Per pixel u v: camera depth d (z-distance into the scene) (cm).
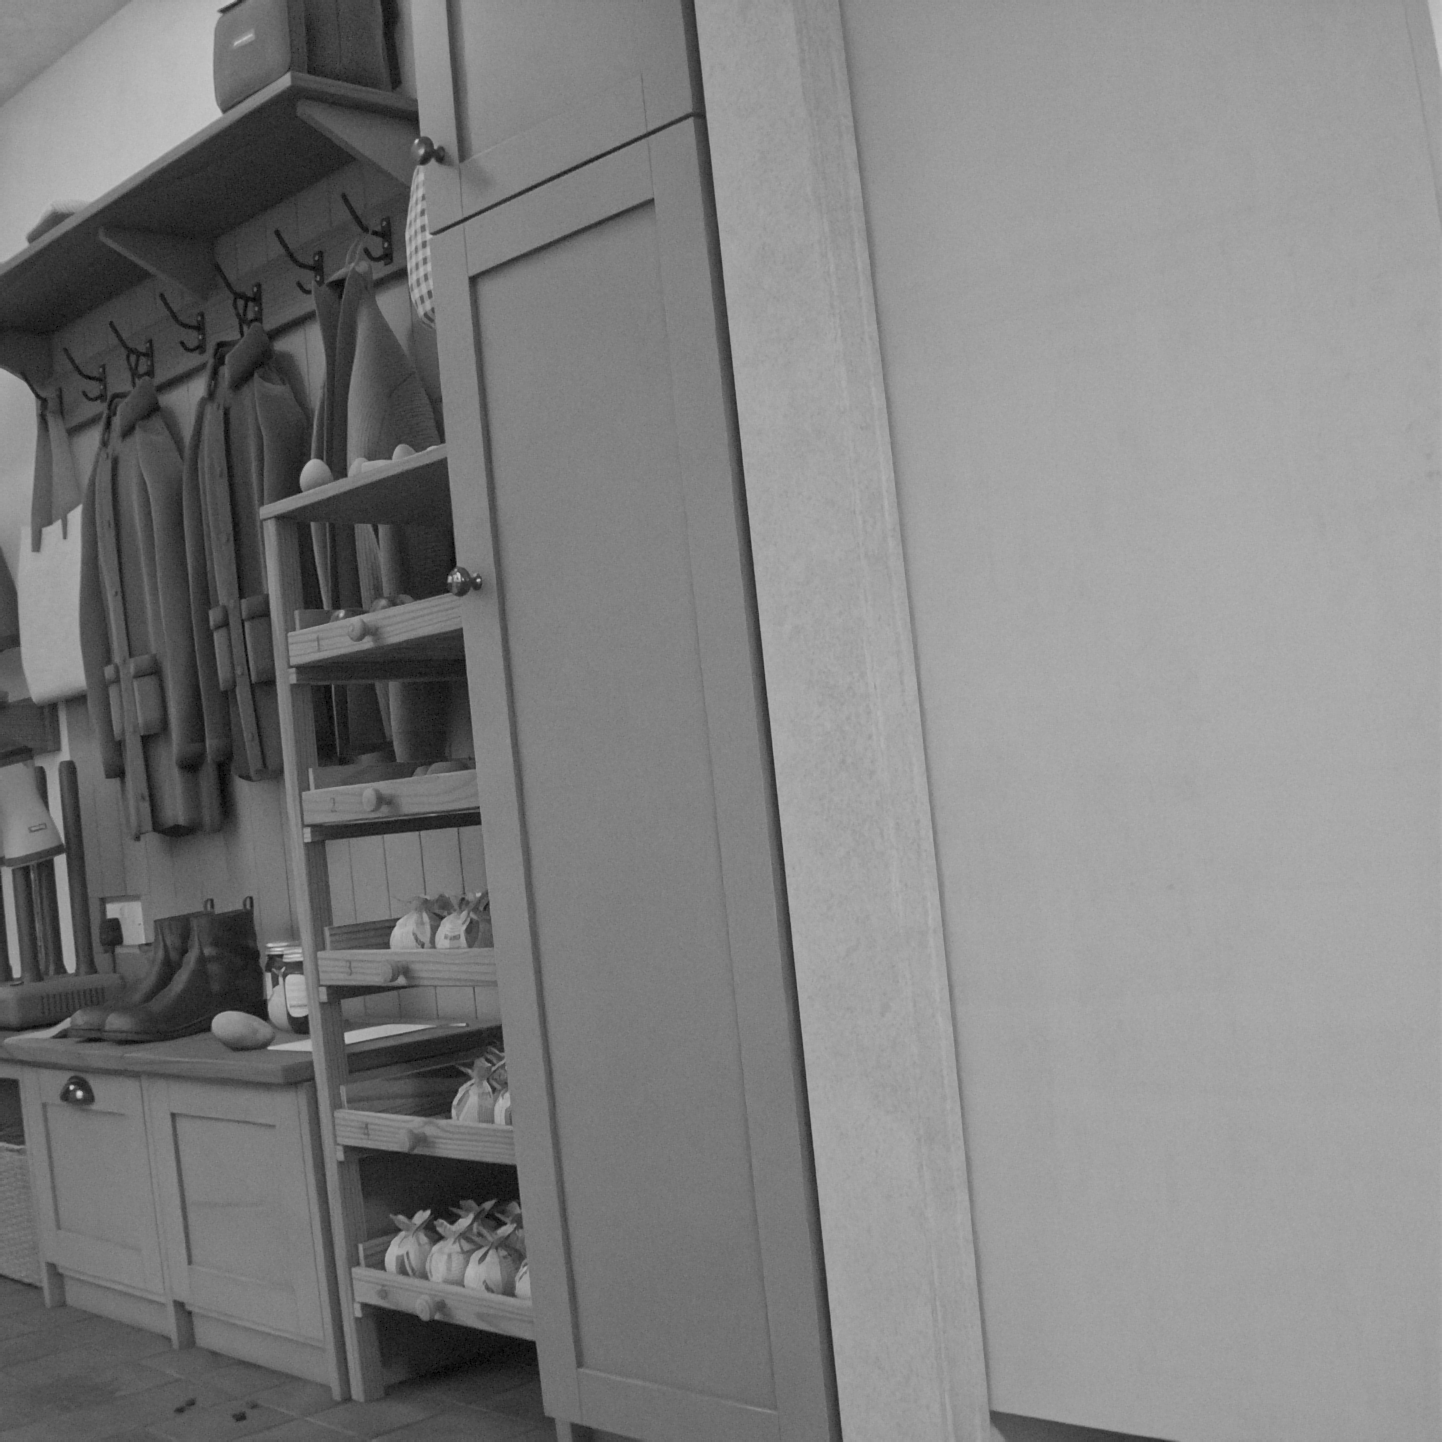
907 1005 166.5
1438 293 135.7
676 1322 188.8
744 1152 180.9
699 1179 185.5
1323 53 140.9
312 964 239.0
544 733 199.1
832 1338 175.6
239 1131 253.2
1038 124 160.1
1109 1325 160.2
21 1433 231.8
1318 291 142.6
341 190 288.7
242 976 293.9
